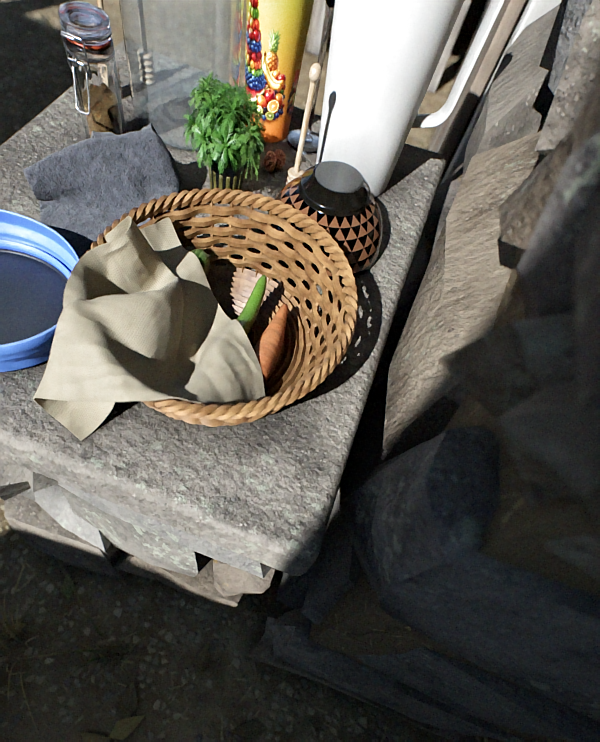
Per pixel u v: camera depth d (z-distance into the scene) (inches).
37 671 30.61
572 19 14.76
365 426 24.65
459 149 30.00
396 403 16.72
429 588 10.69
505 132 19.83
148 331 13.68
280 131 23.13
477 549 9.40
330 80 19.45
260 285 16.58
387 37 17.20
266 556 14.11
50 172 18.23
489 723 22.96
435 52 17.90
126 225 14.35
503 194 17.13
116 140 18.53
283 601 30.34
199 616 33.35
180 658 31.85
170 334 14.36
